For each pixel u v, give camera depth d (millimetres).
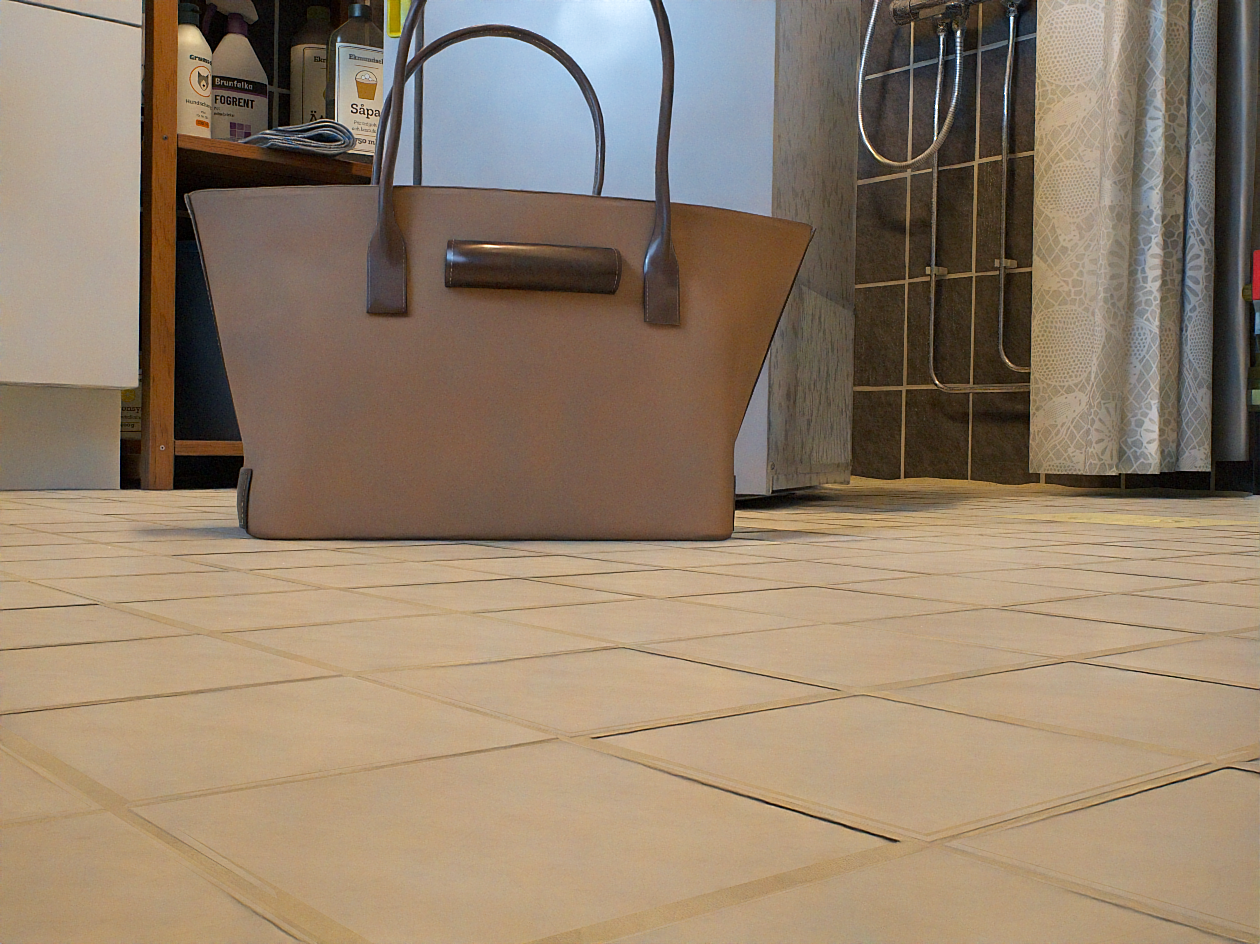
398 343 899
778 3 1388
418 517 890
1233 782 276
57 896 194
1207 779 278
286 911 191
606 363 929
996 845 227
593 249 925
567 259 912
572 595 591
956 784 269
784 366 1446
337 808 243
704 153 1406
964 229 2494
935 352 2544
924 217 2563
